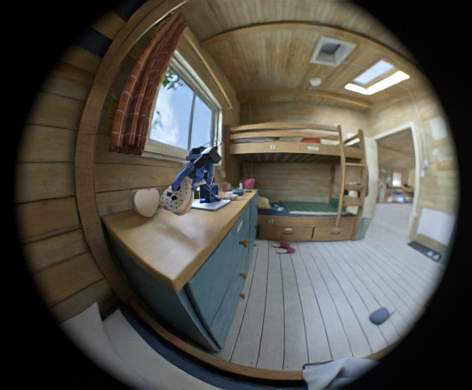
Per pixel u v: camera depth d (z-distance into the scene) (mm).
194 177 309
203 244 174
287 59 728
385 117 679
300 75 999
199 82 664
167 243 162
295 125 1098
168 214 323
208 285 162
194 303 121
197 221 281
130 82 144
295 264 868
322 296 443
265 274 798
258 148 1275
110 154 243
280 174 2084
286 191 2086
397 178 2173
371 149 1202
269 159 1896
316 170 1848
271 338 257
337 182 1722
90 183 154
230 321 308
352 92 902
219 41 465
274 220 1320
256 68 993
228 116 1465
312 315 332
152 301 186
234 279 354
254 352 188
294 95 1510
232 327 345
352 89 826
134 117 200
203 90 719
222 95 1178
